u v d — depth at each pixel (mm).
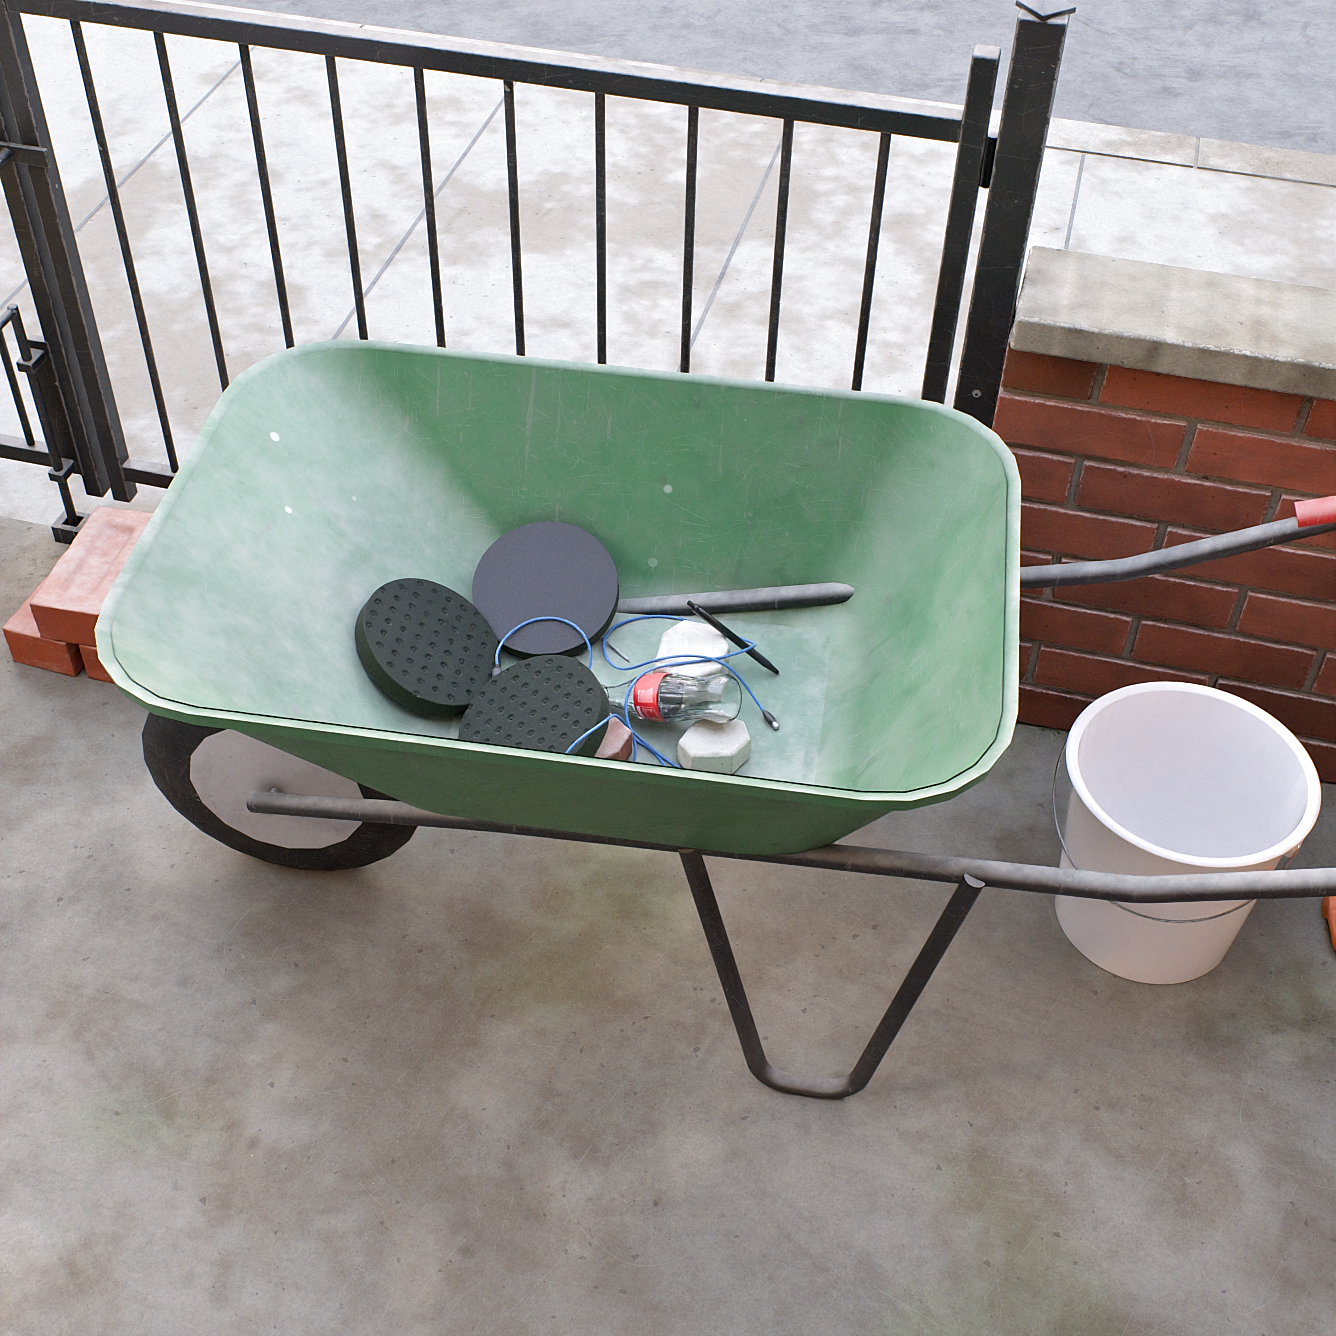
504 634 1946
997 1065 1977
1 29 2068
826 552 1982
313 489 1921
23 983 2037
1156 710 2062
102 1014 2008
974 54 1786
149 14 2004
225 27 1990
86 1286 1775
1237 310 1918
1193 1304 1778
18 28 2079
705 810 1618
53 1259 1795
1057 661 2266
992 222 1894
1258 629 2145
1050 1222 1841
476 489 2013
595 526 2009
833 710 1898
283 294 2242
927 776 1641
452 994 2035
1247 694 2220
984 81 1801
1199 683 2229
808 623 1998
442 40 1952
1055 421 2017
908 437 1919
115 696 2372
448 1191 1856
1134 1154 1899
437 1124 1913
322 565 1876
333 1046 1982
